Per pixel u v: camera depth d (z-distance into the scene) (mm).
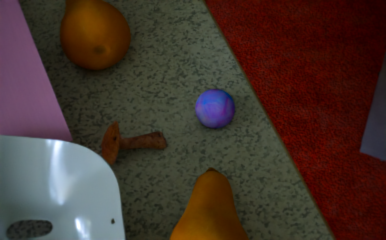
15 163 638
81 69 764
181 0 819
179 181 686
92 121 726
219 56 771
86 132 719
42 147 637
